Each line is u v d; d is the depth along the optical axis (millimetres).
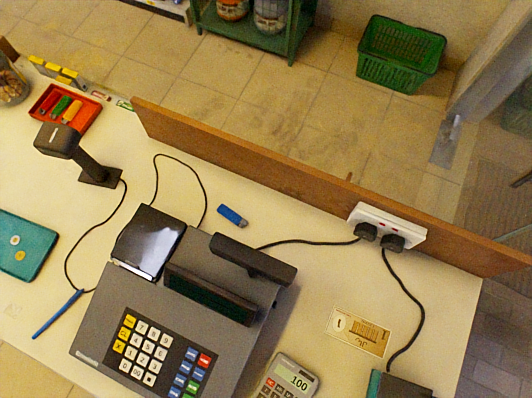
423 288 804
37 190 920
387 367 738
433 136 1984
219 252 598
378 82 2095
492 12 1750
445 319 779
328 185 747
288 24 1877
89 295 820
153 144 959
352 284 813
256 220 874
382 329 775
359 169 1923
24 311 811
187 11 2210
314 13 2186
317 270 826
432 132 1993
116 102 1278
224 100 2107
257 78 2158
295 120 2044
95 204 901
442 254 790
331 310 794
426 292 801
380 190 1876
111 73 2205
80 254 856
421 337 767
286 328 783
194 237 755
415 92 2093
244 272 725
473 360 1571
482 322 1627
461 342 761
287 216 876
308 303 800
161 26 2333
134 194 908
